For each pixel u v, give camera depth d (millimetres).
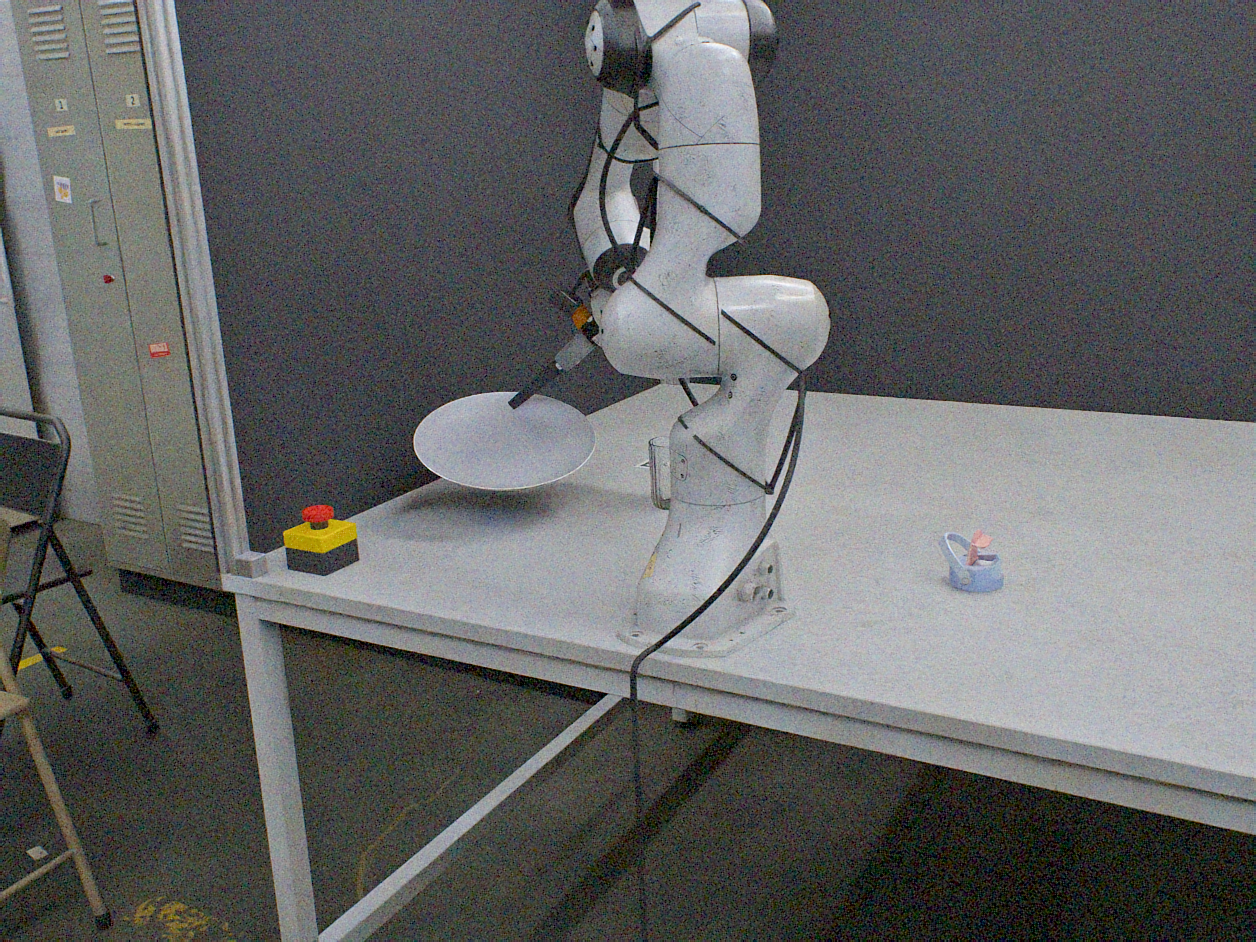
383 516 1833
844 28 2319
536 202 2190
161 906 2303
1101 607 1391
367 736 2912
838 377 2507
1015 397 2342
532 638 1385
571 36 2238
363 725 2967
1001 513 1727
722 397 1355
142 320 3481
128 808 2647
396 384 1899
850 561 1566
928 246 2348
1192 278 2140
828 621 1383
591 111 2324
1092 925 2138
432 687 3153
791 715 1255
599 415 2416
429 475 1994
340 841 2485
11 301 4352
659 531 1712
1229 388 2157
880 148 2344
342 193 1754
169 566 3717
